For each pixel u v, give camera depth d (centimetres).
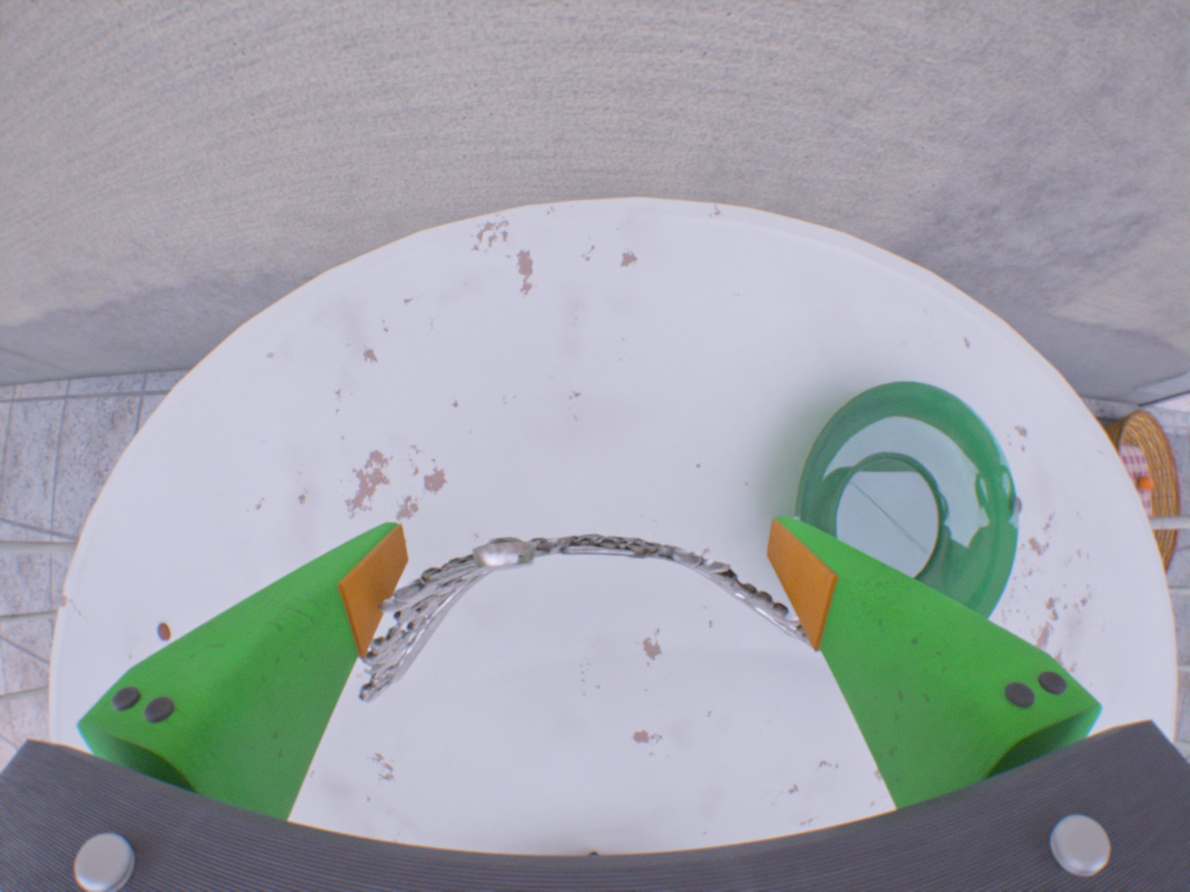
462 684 17.9
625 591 18.4
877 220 43.3
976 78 23.1
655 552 8.9
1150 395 84.4
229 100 26.8
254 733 5.2
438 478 19.0
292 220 44.9
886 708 6.4
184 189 36.0
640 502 18.9
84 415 93.4
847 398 19.5
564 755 17.4
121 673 17.4
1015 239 40.8
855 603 7.8
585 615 18.2
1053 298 51.1
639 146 36.8
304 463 19.1
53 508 89.7
